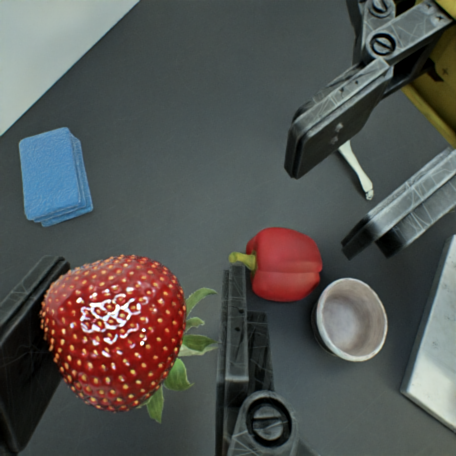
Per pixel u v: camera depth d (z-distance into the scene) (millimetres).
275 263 332
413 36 110
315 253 345
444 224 442
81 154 432
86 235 400
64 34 454
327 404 352
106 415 333
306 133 103
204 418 339
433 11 112
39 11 407
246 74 511
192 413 340
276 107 492
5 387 73
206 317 376
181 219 416
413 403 359
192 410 341
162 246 402
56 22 434
